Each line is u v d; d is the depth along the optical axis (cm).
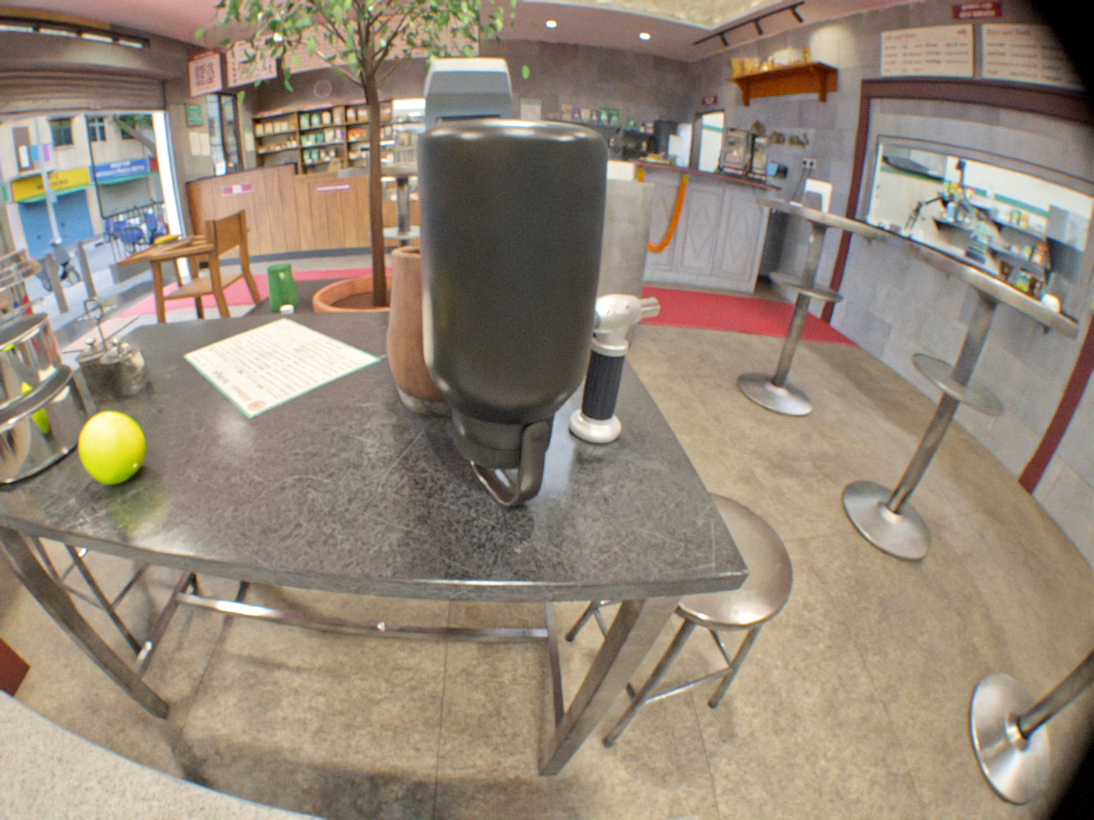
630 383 56.1
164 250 176.2
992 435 139.2
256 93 566.0
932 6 92.9
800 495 135.9
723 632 95.8
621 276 223.0
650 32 397.9
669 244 366.7
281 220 464.7
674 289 364.8
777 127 335.1
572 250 23.6
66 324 362.5
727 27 315.1
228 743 77.0
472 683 92.3
